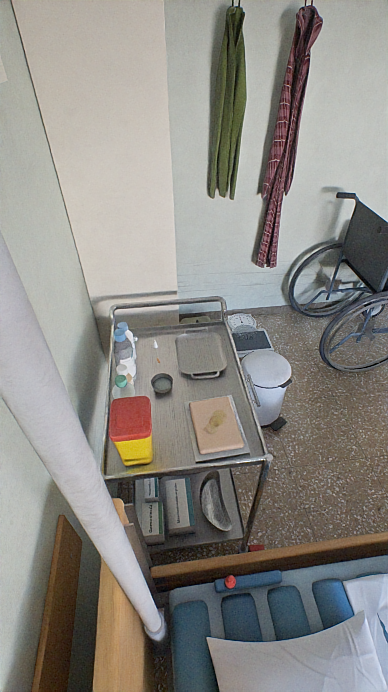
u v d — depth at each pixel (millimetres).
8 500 550
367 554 1097
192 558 1407
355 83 1673
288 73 1522
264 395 1669
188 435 961
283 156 1753
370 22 1524
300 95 1614
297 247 2251
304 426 1871
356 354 2282
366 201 2096
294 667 715
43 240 841
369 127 1815
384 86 1697
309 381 2109
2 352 168
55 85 868
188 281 2319
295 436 1825
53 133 937
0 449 540
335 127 1794
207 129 1723
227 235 2128
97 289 1288
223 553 1420
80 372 1082
